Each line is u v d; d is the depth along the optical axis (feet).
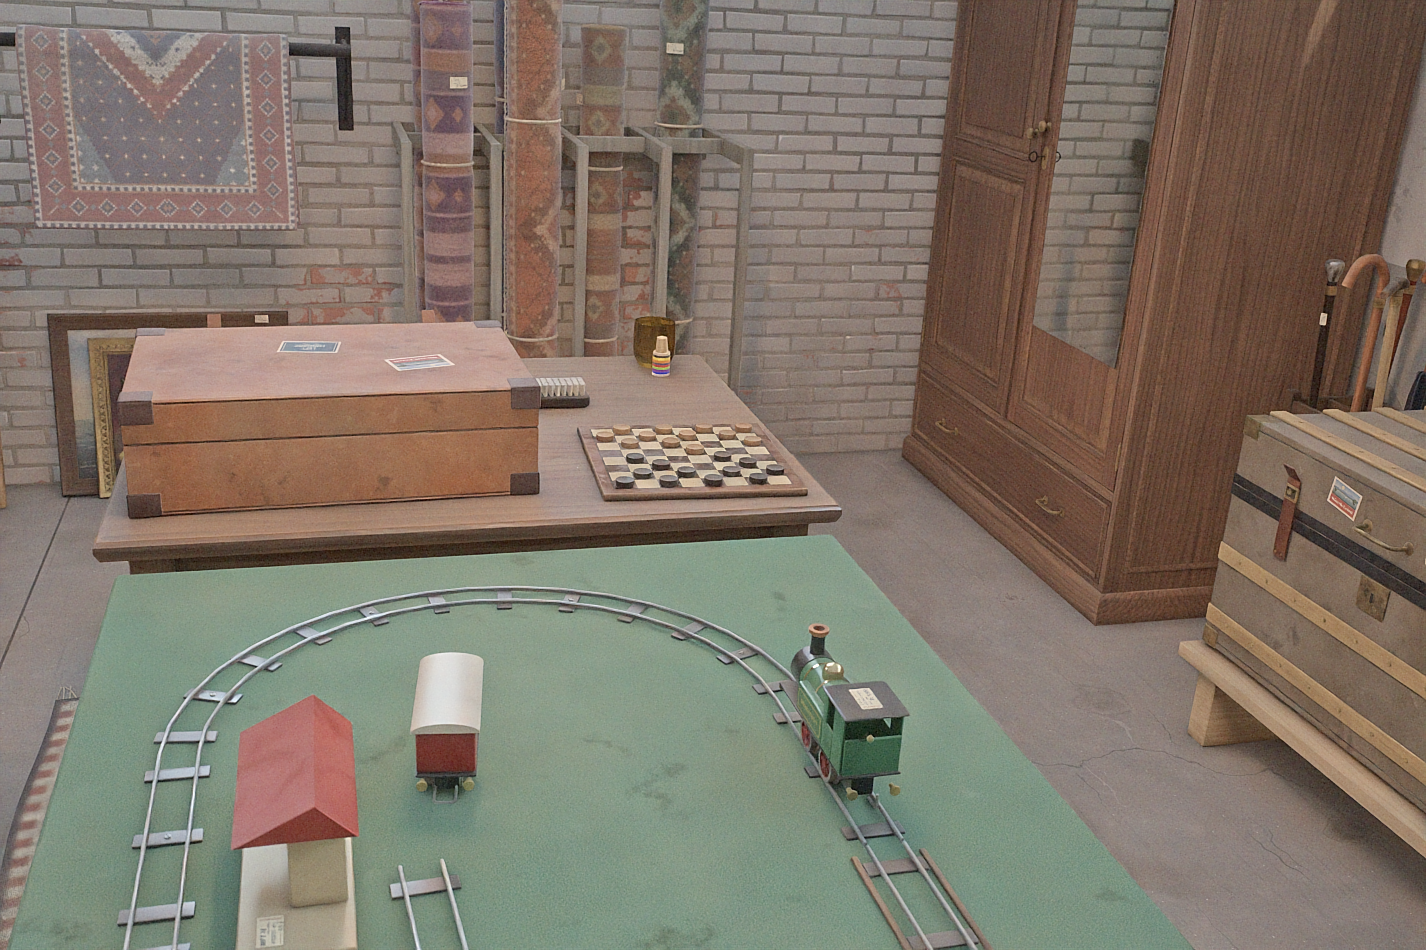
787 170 13.645
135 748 4.448
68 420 12.498
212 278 12.606
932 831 4.250
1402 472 7.989
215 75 11.016
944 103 13.808
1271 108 10.033
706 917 3.815
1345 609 8.171
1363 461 8.208
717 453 6.979
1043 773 9.121
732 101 13.255
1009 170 12.363
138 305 12.532
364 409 6.126
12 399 12.532
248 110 11.172
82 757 4.385
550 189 11.857
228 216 11.406
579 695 4.910
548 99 11.576
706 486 6.608
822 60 13.336
